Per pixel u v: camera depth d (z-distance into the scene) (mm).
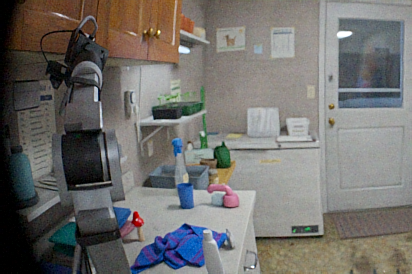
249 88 3100
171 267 725
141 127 1481
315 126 3284
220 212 1160
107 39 659
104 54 430
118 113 1212
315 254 2486
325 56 3257
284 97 3190
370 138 3431
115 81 1181
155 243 765
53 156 226
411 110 3510
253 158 2590
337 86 3313
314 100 3263
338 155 3374
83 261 236
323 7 3200
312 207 2737
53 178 617
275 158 2635
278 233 2679
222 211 1172
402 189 3555
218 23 2972
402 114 3490
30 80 453
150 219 991
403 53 3463
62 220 648
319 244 2663
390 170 3509
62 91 750
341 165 3383
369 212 3404
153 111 1482
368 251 2572
